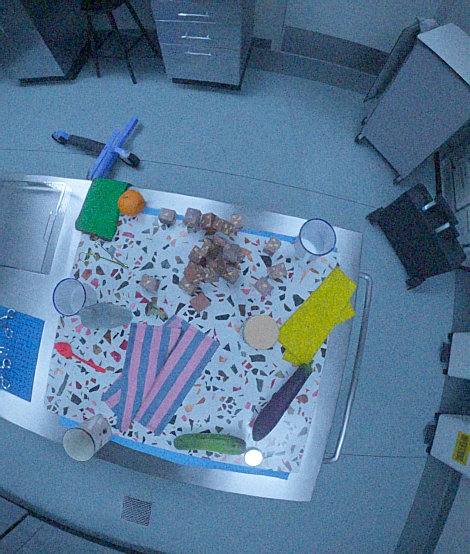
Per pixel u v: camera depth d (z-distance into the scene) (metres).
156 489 1.404
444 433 1.320
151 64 1.905
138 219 0.729
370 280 0.756
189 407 0.649
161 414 0.645
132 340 0.675
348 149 1.768
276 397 0.623
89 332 0.679
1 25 1.229
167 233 0.722
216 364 0.668
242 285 0.700
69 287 0.665
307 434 0.637
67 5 1.443
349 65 1.879
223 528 1.360
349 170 1.740
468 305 1.587
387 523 1.343
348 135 1.789
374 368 1.527
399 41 1.052
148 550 1.322
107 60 1.926
